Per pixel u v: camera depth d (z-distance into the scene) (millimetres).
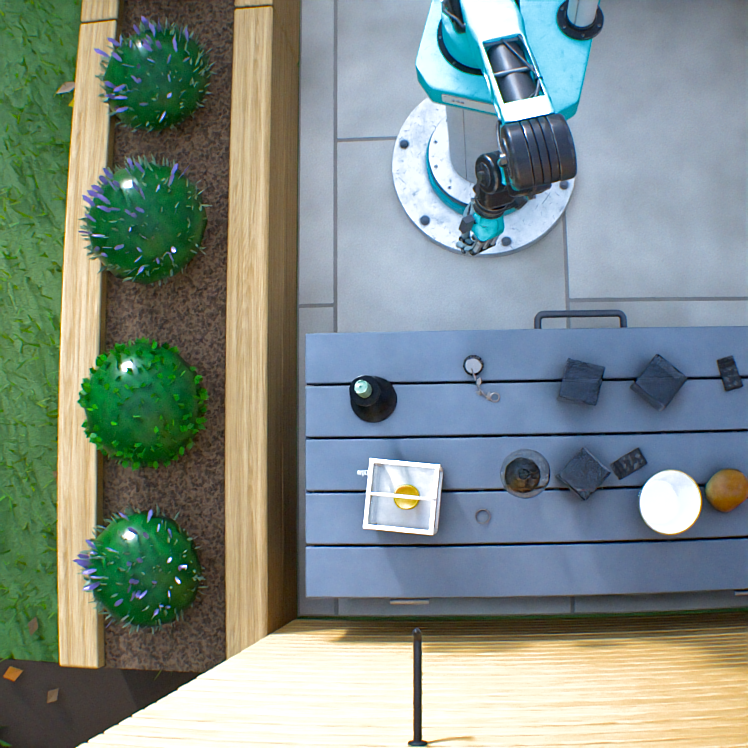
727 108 2793
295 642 2235
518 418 2212
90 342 2492
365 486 2230
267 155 2498
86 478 2455
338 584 2213
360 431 2244
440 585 2190
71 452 2467
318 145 2903
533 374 2219
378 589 2203
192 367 2394
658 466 2169
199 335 2511
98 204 2349
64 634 2419
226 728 1334
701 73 2812
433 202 2803
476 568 2186
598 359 2208
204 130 2569
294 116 2853
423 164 2817
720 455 2157
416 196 2809
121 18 2622
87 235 2399
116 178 2354
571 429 2197
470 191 2699
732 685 1540
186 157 2566
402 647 2146
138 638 2445
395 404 2238
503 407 2218
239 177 2498
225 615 2430
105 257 2375
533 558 2176
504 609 2710
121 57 2419
